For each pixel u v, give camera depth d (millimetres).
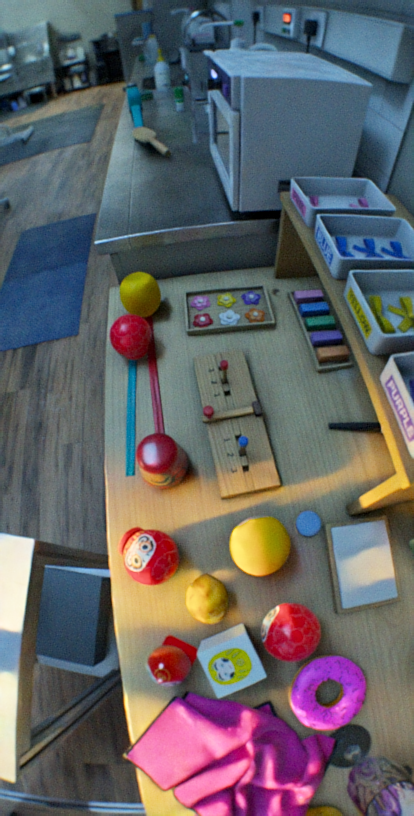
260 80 374
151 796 309
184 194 665
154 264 676
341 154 496
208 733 336
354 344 380
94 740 882
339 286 416
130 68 3160
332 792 305
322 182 491
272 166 515
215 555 466
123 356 618
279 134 459
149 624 424
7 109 4195
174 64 1518
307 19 461
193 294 673
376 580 421
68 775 808
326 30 460
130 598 440
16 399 1491
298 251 635
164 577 404
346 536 450
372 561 433
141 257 654
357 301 367
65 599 896
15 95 4082
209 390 558
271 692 380
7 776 308
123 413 567
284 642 347
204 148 787
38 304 1751
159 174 717
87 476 1324
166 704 371
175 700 365
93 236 2028
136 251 638
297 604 390
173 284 698
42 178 2555
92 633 854
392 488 343
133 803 771
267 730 337
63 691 960
